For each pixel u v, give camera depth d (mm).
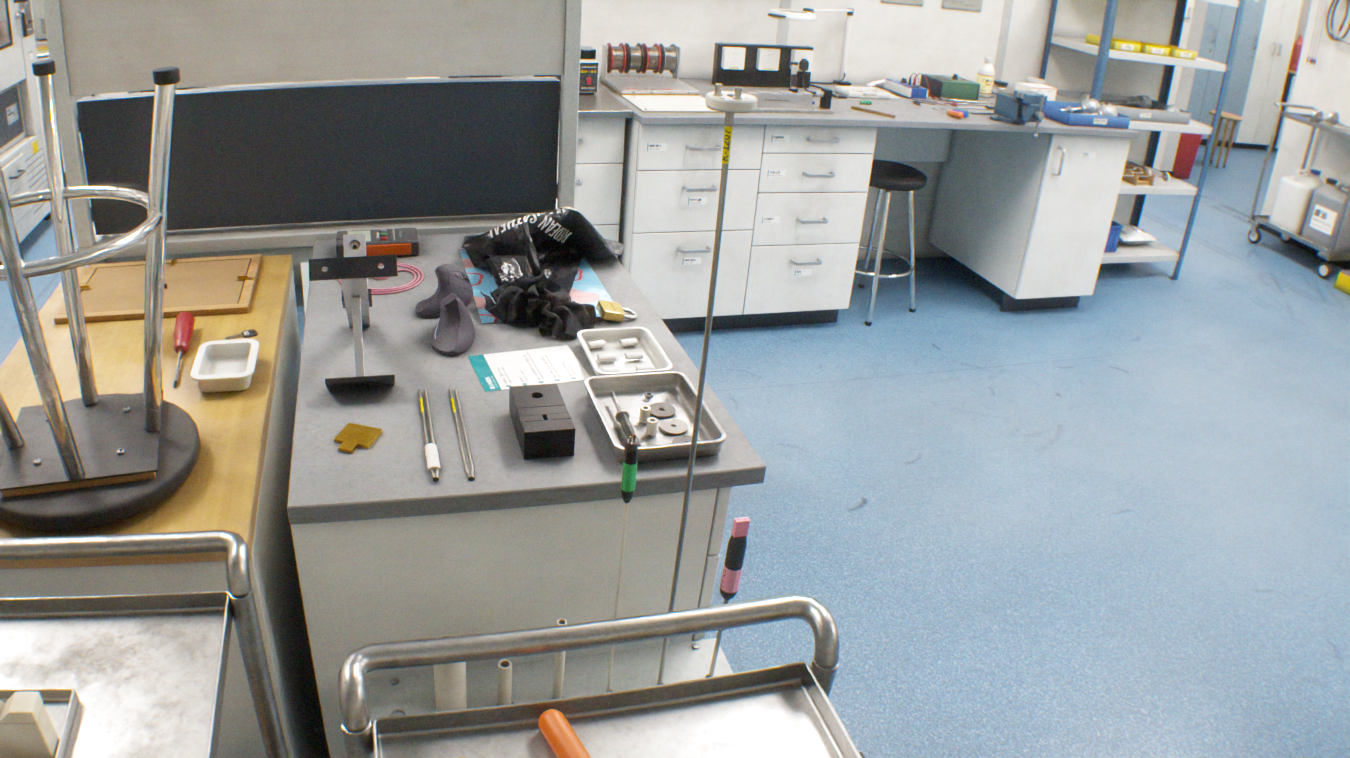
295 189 1730
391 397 1176
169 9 1516
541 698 1059
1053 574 2115
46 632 822
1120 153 3323
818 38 3648
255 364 1312
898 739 1673
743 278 3268
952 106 3404
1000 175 3581
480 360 1274
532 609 1092
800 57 3458
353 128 1698
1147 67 3969
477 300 1459
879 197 3571
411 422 1121
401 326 1370
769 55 3435
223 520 976
